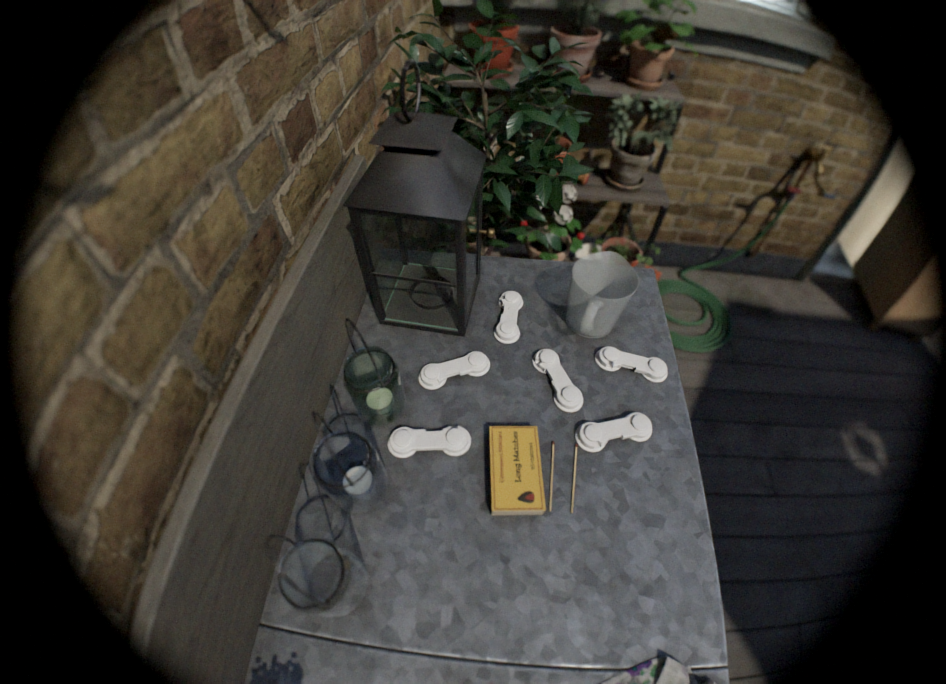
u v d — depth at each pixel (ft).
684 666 1.281
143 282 0.965
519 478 1.684
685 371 5.443
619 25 4.095
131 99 0.834
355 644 1.365
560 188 2.314
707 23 3.802
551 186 2.322
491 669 1.322
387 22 2.568
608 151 5.314
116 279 0.886
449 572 1.524
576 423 1.918
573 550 1.575
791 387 5.280
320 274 1.761
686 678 1.246
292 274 1.588
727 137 4.931
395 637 1.381
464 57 2.400
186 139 1.046
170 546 0.965
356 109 2.267
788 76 4.202
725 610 3.669
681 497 1.700
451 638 1.383
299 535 1.593
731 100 4.564
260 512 1.391
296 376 1.617
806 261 6.272
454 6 4.126
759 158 5.078
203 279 1.195
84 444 0.798
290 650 1.335
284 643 1.348
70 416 0.760
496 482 1.673
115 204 0.845
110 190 0.826
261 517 1.399
